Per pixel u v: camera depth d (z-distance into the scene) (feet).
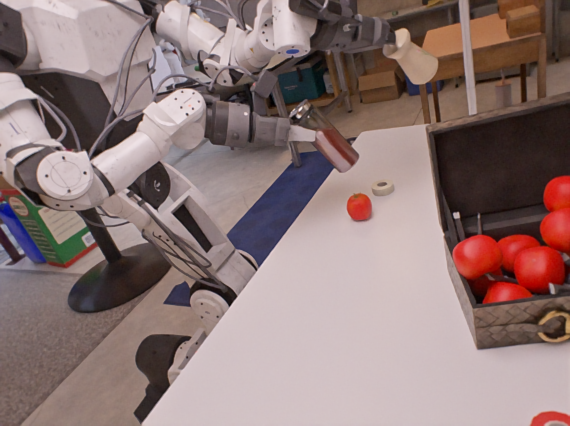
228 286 3.435
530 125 2.070
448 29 8.316
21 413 5.997
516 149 2.132
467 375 1.826
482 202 2.288
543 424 1.508
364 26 2.729
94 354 6.681
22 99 2.199
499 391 1.725
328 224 3.257
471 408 1.696
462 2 3.648
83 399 5.882
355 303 2.410
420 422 1.706
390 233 2.914
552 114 2.036
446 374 1.858
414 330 2.120
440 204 2.231
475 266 1.885
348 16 2.645
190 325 6.620
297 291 2.654
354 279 2.597
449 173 2.231
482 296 2.082
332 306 2.443
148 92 3.087
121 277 8.212
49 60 2.494
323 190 3.798
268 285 2.796
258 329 2.454
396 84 13.493
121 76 2.846
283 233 8.111
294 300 2.587
